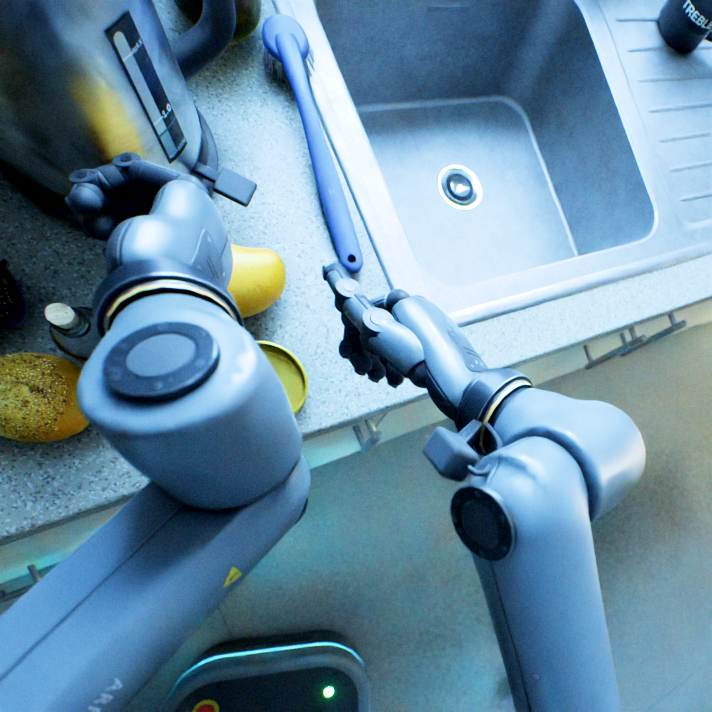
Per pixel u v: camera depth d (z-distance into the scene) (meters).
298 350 0.459
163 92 0.334
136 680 0.211
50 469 0.379
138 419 0.179
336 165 0.489
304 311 0.465
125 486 0.397
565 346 0.581
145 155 0.353
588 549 0.248
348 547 1.309
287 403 0.231
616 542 1.654
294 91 0.444
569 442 0.258
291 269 0.463
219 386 0.190
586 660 0.253
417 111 0.714
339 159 0.488
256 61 0.467
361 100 0.670
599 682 0.261
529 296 0.561
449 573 1.414
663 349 1.813
